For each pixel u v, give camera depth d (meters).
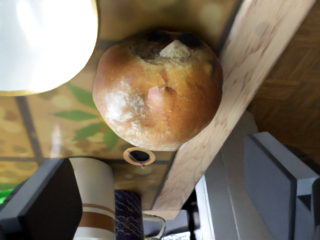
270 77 1.212
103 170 0.355
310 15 0.979
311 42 1.076
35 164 0.358
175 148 0.247
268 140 0.089
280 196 0.073
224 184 0.987
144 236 0.436
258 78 0.266
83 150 0.342
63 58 0.179
